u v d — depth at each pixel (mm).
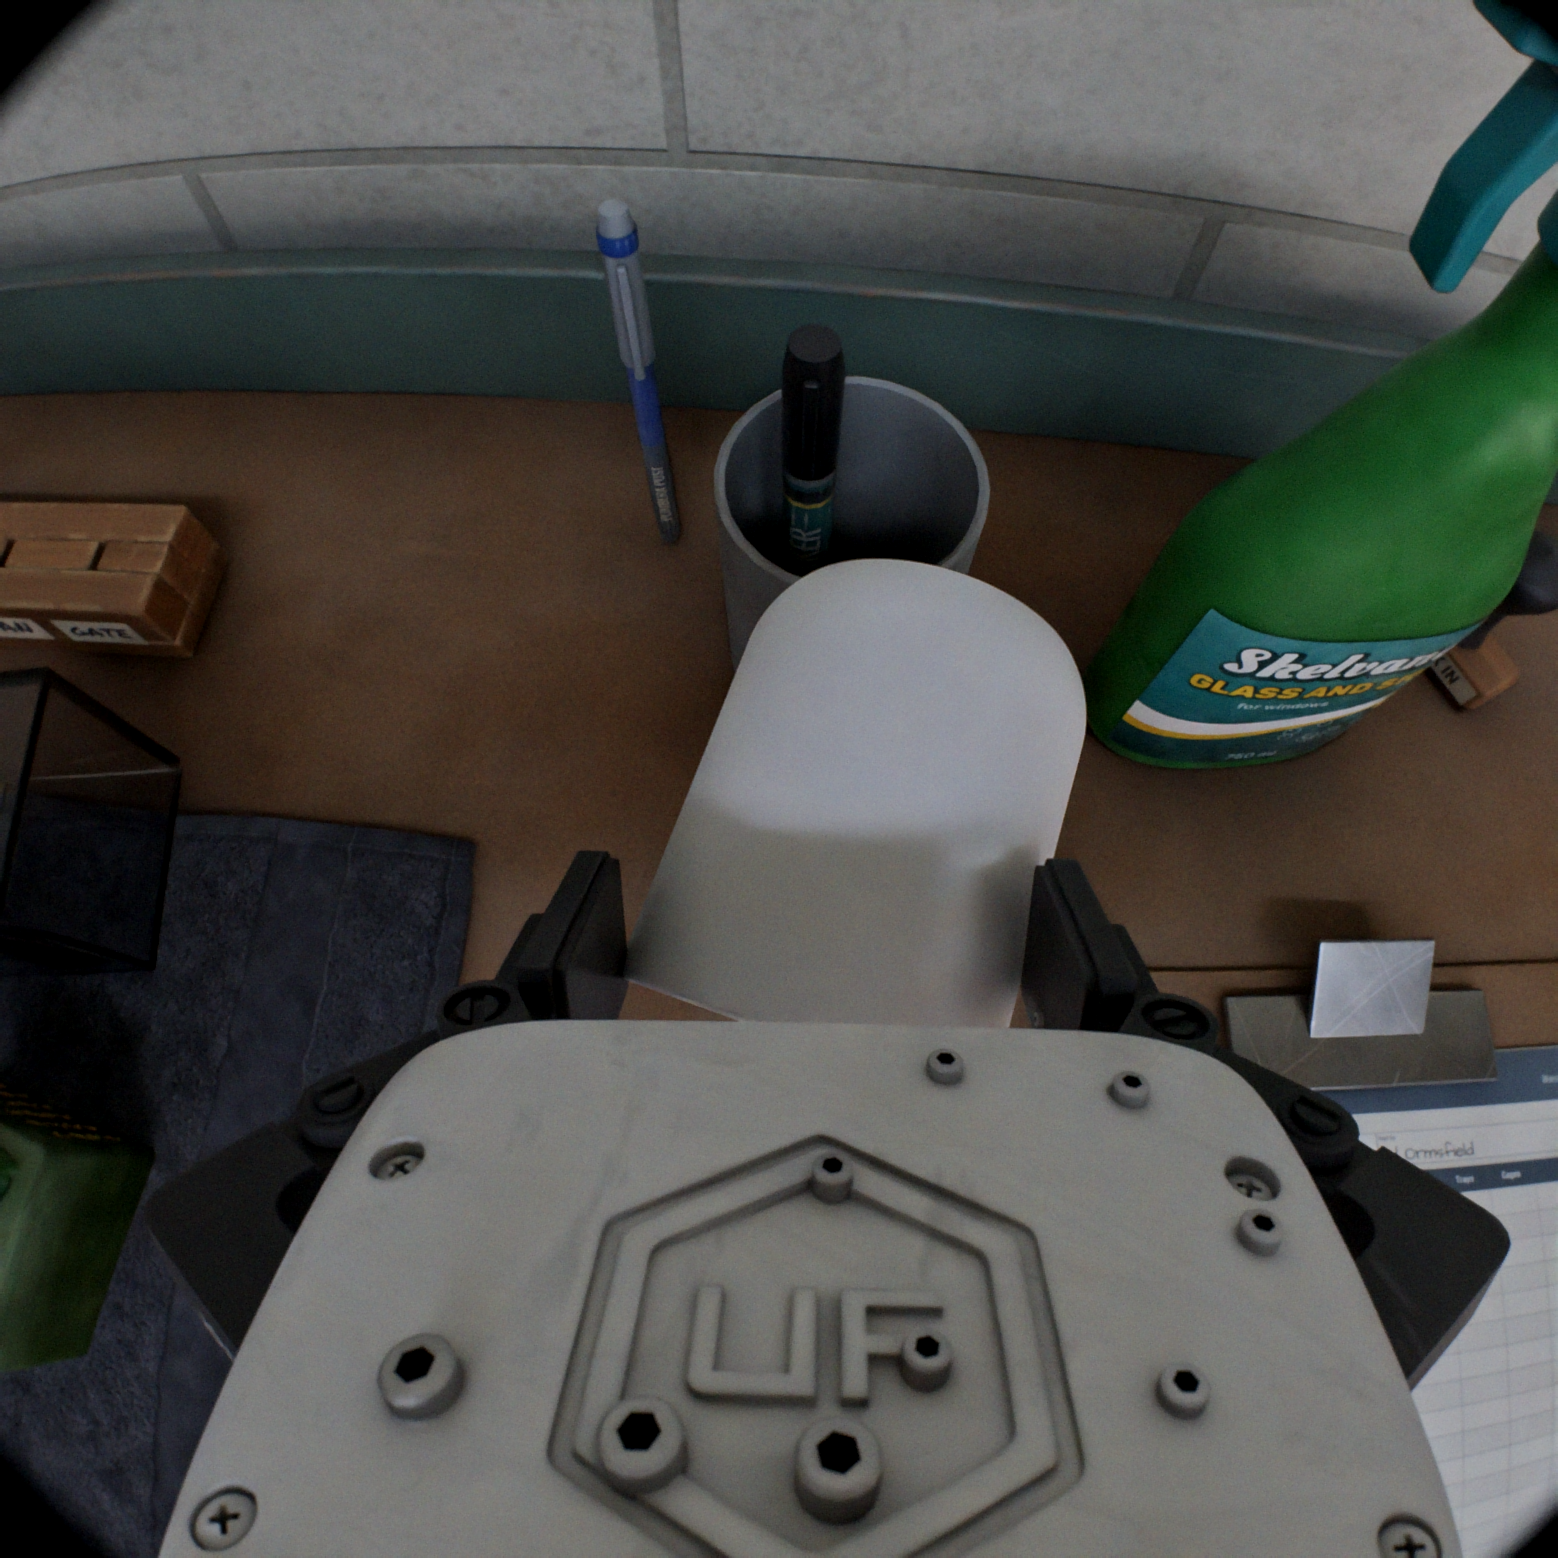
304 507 375
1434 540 214
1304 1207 80
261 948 302
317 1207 81
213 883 309
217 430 391
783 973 153
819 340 231
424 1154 86
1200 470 392
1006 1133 88
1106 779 337
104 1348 252
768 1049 99
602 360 373
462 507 376
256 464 383
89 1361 250
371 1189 82
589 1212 79
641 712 343
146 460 384
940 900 159
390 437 389
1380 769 341
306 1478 57
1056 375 361
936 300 333
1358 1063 291
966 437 267
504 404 397
